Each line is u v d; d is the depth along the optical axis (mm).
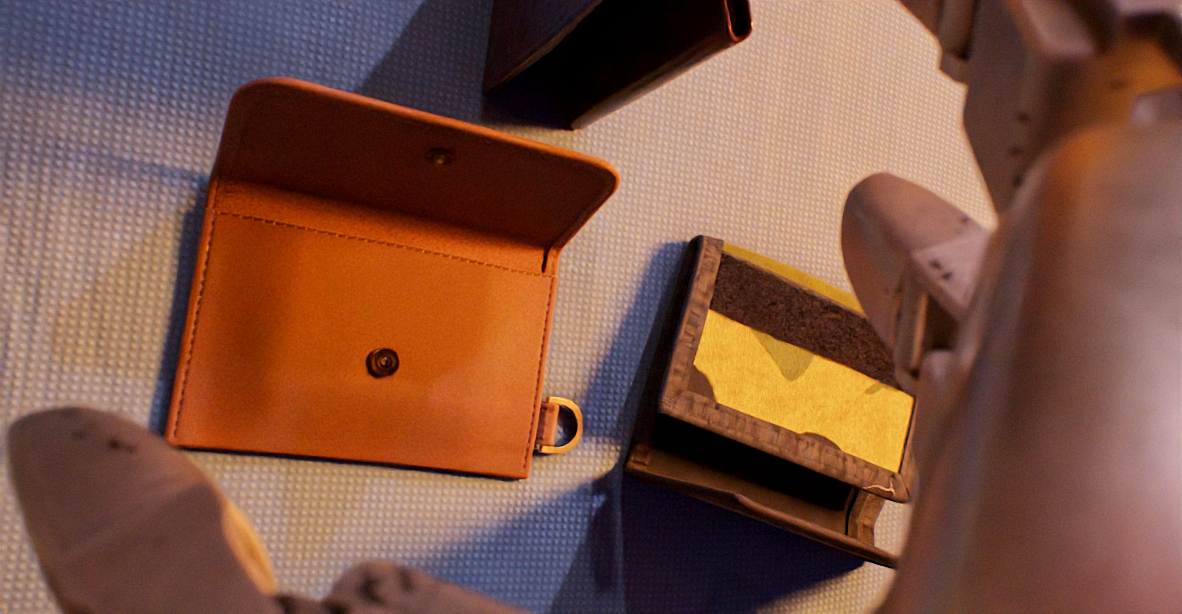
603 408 382
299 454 332
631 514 386
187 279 323
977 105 112
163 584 88
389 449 343
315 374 329
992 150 105
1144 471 53
